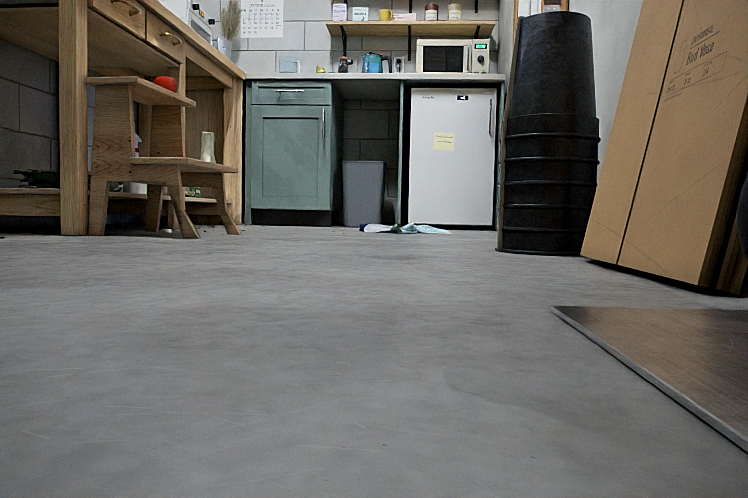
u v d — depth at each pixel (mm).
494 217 3340
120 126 1744
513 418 252
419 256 1201
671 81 896
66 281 678
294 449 214
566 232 1318
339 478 192
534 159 1311
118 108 1741
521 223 1342
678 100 853
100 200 1771
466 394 285
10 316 456
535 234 1323
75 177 1730
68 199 1736
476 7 3691
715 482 193
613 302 605
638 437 232
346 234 2299
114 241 1498
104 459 201
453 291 666
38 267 825
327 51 3807
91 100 2791
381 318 486
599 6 1619
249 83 3299
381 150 3826
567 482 192
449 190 3280
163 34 2212
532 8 2948
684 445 224
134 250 1197
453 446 220
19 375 298
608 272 937
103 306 513
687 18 886
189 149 3292
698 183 733
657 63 974
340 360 346
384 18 3588
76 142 1722
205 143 1937
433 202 3292
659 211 834
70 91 1712
